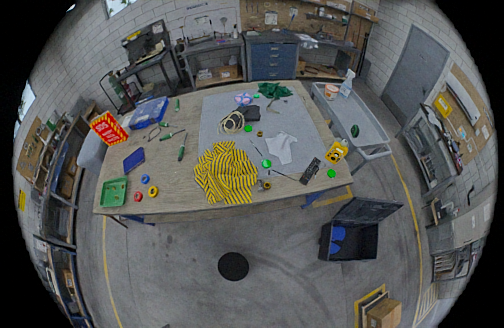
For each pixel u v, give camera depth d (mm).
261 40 1683
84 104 1819
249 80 2326
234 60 2506
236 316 942
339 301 945
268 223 1405
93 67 1374
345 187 1548
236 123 943
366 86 2666
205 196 723
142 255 1191
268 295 1060
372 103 2338
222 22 1718
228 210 1269
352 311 843
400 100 1887
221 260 1143
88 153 803
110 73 1581
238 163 767
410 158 1711
